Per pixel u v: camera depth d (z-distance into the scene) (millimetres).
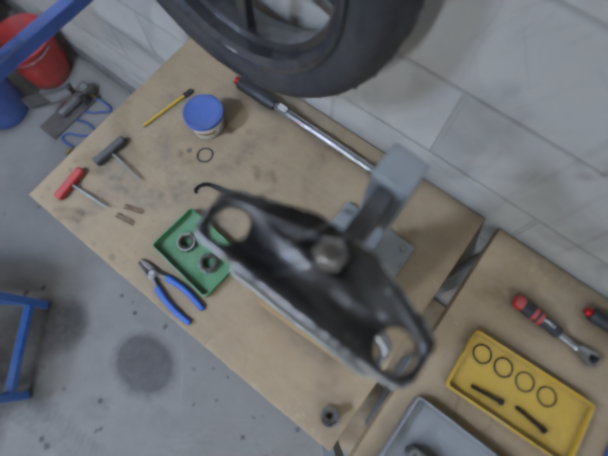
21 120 2042
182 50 1059
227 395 1632
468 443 759
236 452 1566
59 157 1981
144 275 875
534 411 774
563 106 555
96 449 1577
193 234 897
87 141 980
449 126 740
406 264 872
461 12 542
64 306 1754
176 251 886
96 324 1728
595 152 580
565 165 635
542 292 848
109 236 903
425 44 625
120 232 906
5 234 1862
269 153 960
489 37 544
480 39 556
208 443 1578
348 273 374
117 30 1465
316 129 951
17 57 809
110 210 923
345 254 369
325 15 715
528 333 823
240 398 1627
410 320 360
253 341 828
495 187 794
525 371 796
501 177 759
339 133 974
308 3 718
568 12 455
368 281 372
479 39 557
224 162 955
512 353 794
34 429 1603
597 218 681
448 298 1483
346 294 368
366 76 568
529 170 696
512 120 633
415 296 851
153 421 1606
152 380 1654
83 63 2155
